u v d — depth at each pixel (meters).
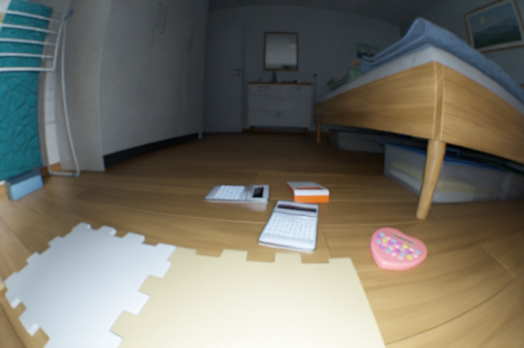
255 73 3.044
